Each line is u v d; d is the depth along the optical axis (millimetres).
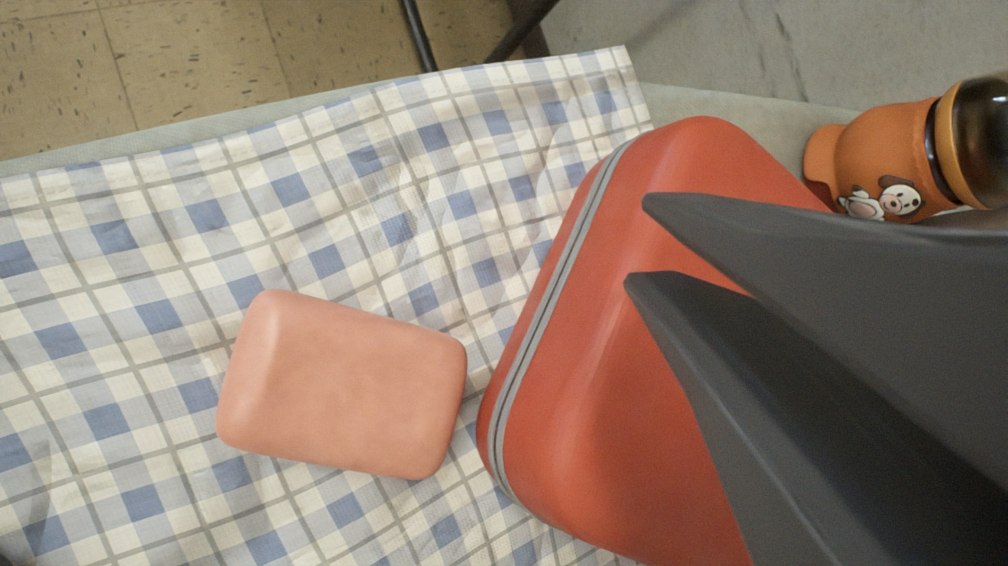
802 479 61
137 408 188
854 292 50
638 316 180
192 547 192
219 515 196
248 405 179
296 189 215
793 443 66
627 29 964
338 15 1113
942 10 533
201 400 197
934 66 558
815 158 332
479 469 240
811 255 55
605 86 279
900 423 71
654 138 211
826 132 336
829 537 55
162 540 188
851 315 51
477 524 238
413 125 236
